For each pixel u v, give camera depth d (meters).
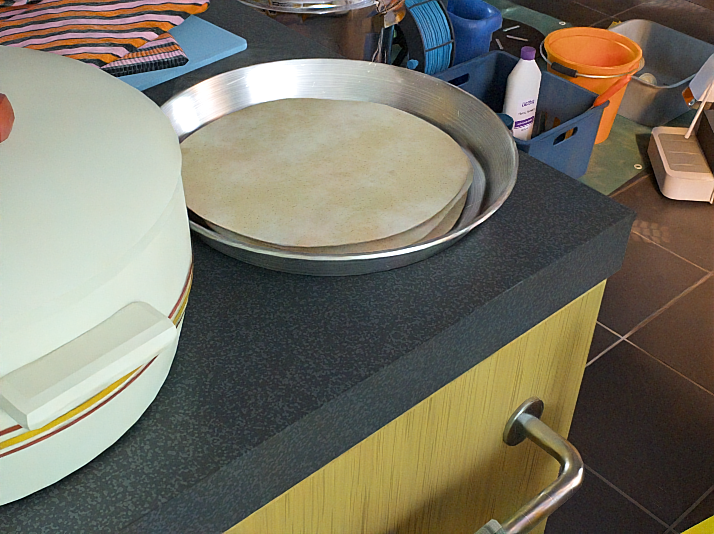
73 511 0.341
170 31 0.649
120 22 0.629
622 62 2.338
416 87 0.570
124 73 0.594
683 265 1.979
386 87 0.577
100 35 0.611
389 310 0.434
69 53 0.590
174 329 0.317
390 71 0.575
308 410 0.384
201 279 0.447
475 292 0.446
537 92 2.230
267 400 0.387
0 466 0.317
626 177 2.237
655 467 1.549
